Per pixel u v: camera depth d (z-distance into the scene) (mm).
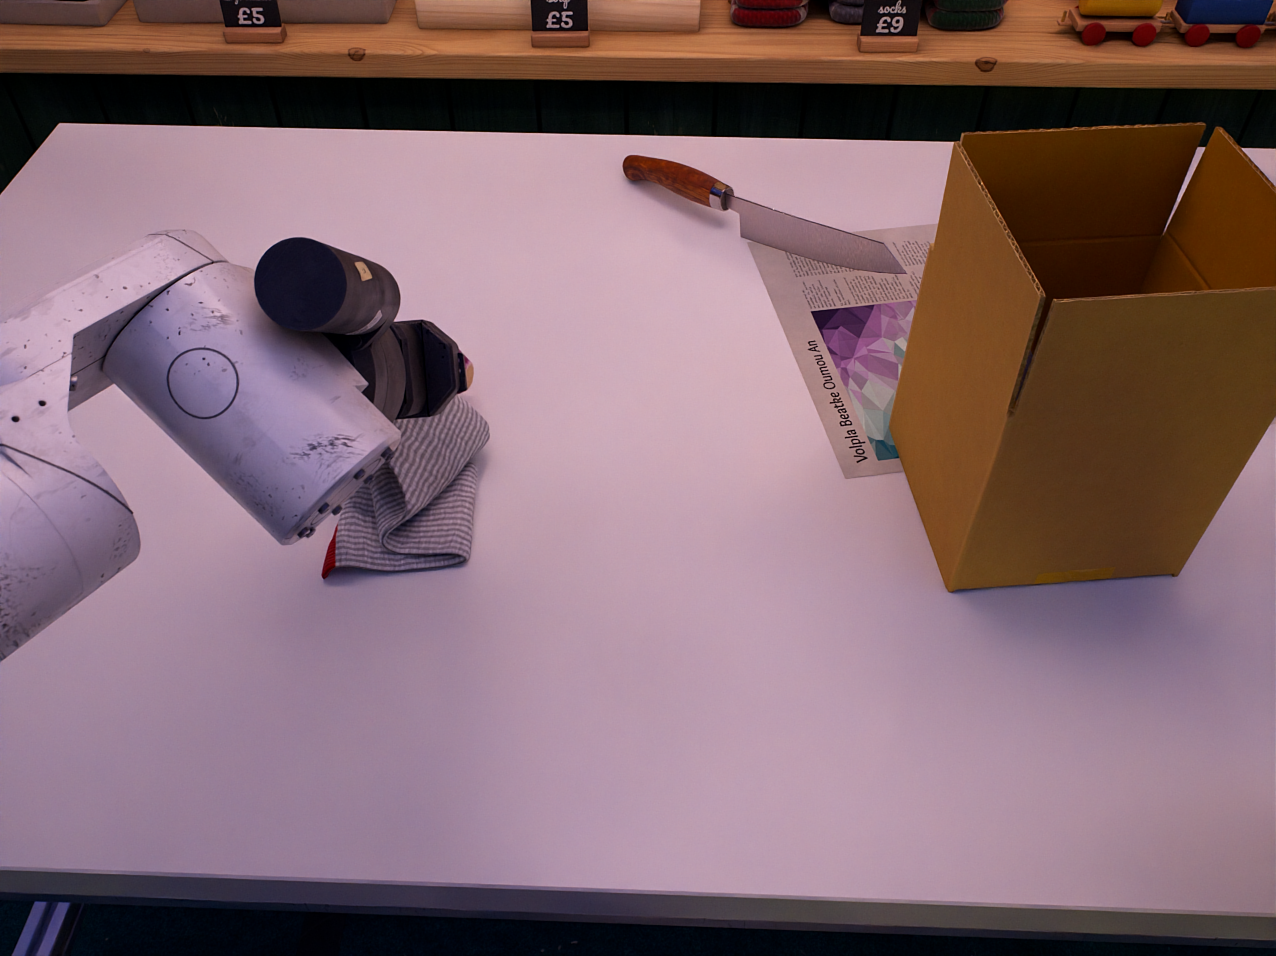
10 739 623
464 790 601
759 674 655
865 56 1141
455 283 927
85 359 394
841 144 1091
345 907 617
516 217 998
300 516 405
